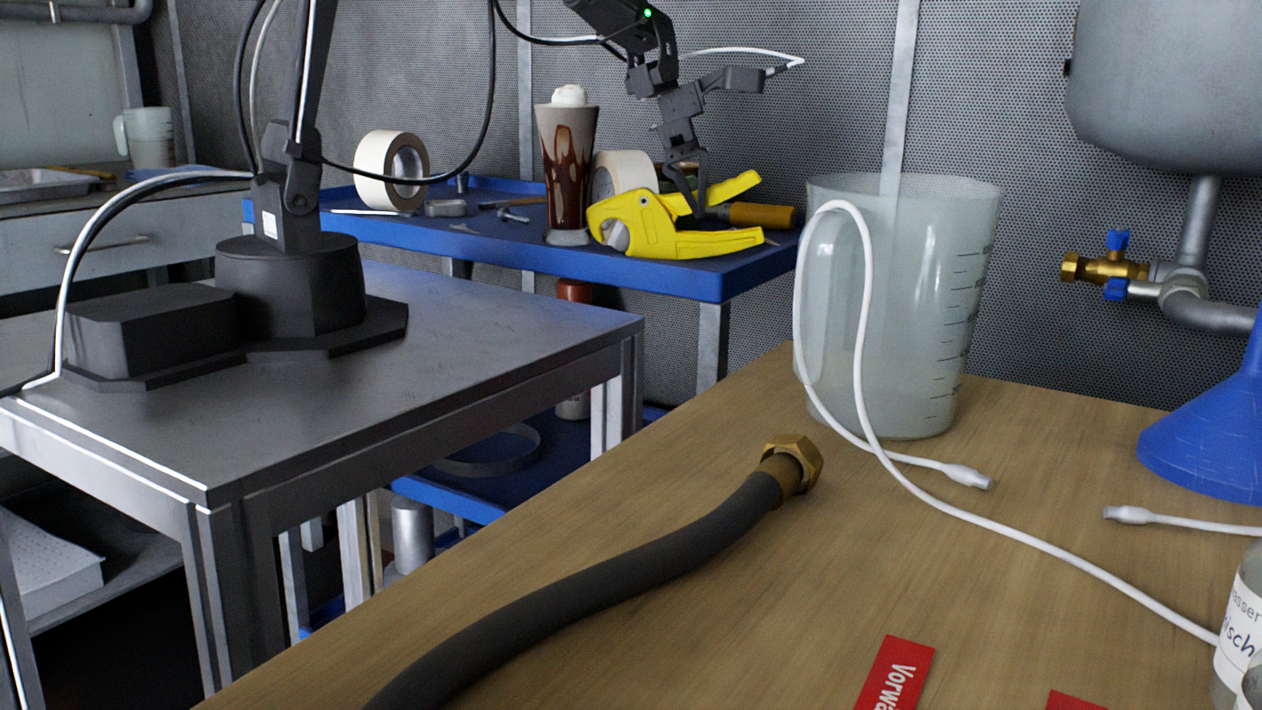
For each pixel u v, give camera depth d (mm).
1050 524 470
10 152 1857
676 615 387
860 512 479
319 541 2096
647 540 446
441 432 702
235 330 758
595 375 865
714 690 341
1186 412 536
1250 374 516
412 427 677
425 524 1570
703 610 391
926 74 1200
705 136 1396
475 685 341
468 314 909
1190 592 412
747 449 553
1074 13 1092
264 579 586
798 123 1311
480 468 1307
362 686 339
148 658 1711
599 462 531
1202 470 508
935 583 415
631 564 392
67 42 1910
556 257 1018
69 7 1845
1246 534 451
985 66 1160
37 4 1797
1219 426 513
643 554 399
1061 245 1166
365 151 1291
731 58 1340
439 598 395
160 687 1634
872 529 461
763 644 369
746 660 359
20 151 1872
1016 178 1174
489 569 418
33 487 2021
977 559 436
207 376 721
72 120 1947
